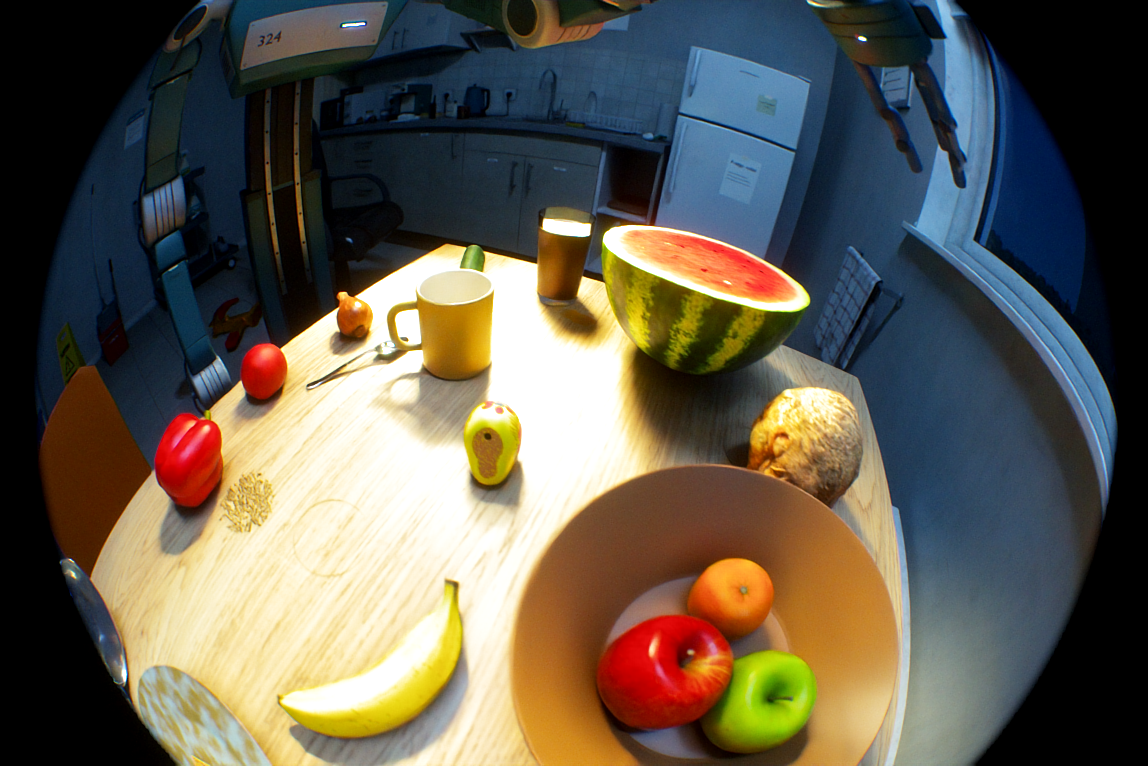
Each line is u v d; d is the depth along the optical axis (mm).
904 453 568
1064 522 106
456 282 430
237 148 1903
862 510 351
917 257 626
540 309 561
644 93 1856
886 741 143
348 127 1933
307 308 673
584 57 1805
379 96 2206
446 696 194
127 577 134
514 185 1930
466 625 237
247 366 321
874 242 888
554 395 429
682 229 1738
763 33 1335
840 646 201
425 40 1671
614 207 1921
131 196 986
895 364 686
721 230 1668
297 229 567
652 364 497
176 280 334
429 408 389
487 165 1911
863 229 981
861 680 164
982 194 425
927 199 572
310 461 312
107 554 128
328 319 484
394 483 316
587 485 347
